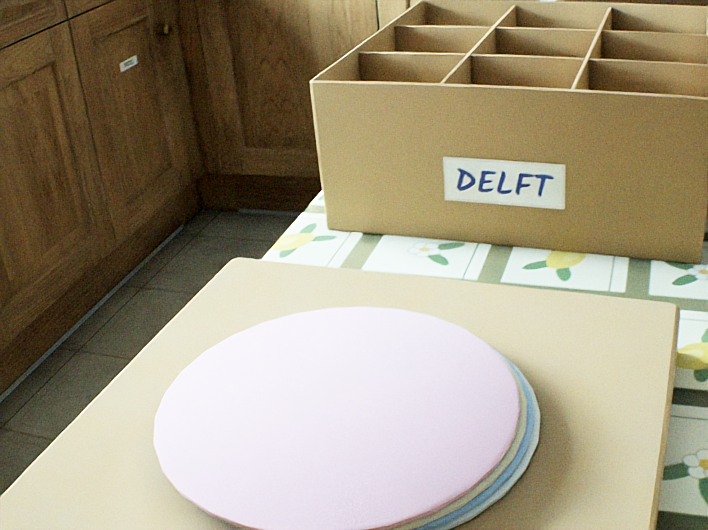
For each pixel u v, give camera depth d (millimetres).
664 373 443
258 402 431
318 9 2130
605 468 386
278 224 2491
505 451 384
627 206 605
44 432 1726
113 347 1993
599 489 374
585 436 407
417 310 523
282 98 2288
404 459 384
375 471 378
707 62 714
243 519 359
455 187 649
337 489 371
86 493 404
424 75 719
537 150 611
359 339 473
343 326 486
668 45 720
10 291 1762
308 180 2460
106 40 1997
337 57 2179
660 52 726
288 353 467
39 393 1852
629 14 811
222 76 2313
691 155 569
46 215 1847
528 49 770
